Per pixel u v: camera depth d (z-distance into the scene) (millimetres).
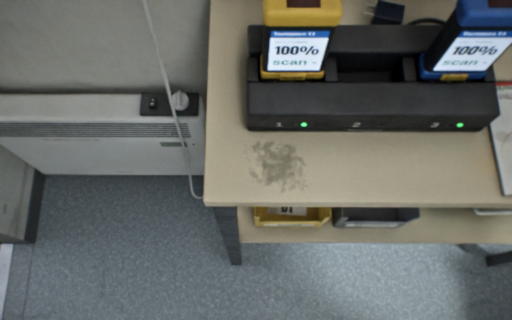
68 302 1382
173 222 1454
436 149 590
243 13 657
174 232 1444
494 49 493
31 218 1409
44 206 1475
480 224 1019
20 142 1066
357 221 956
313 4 440
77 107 945
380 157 588
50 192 1489
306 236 1016
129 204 1474
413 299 1372
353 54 562
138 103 946
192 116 936
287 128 585
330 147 593
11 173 1301
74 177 1504
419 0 660
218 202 574
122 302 1380
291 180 580
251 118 555
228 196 574
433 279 1389
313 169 584
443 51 500
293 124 571
